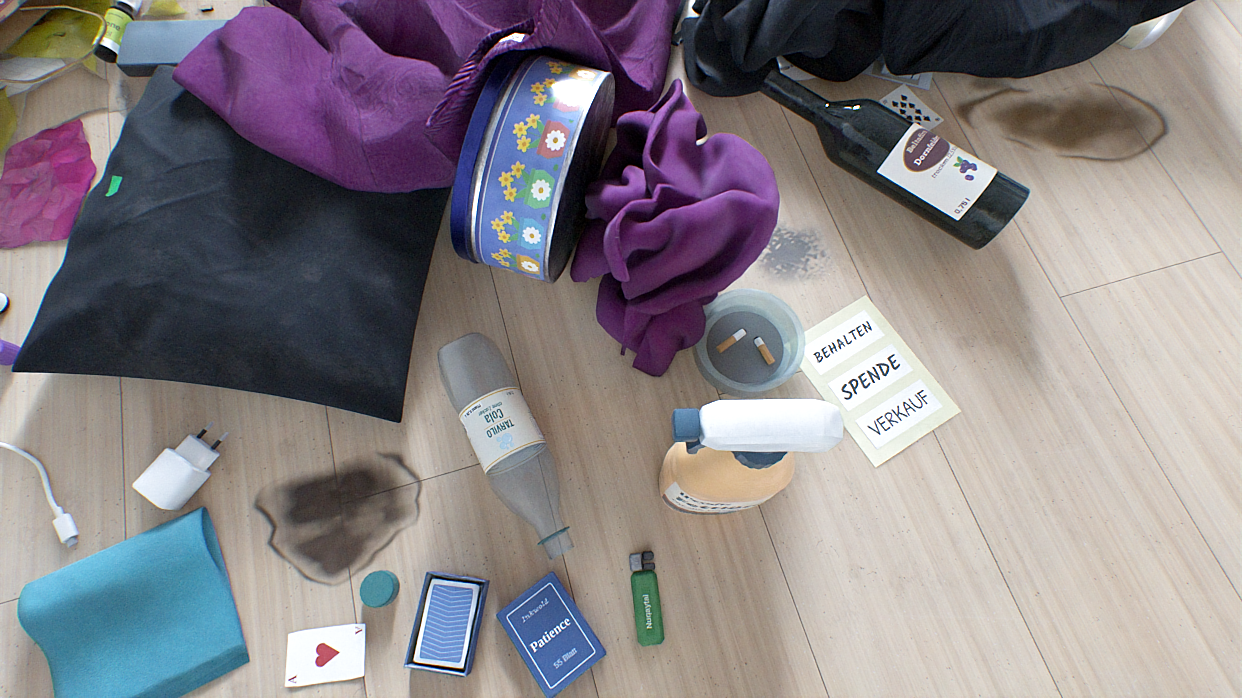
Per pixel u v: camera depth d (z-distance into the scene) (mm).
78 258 594
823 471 600
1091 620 559
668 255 511
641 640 541
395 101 614
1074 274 671
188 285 575
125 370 588
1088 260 676
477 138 525
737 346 632
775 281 667
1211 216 694
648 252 543
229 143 620
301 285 583
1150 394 627
